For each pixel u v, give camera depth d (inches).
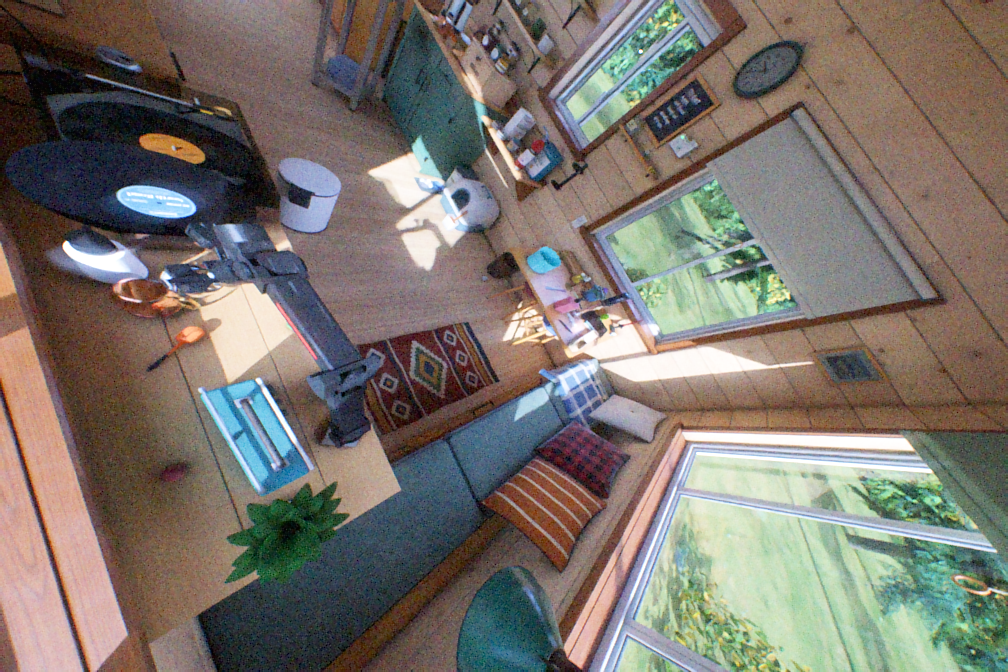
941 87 40.51
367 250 73.49
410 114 93.32
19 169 16.78
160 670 18.35
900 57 41.99
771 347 61.06
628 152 69.20
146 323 22.88
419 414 64.05
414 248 84.00
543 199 88.37
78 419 19.07
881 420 48.66
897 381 50.60
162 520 19.52
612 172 72.86
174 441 21.28
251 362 26.04
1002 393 43.90
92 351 20.60
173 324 23.84
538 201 89.76
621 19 64.19
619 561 36.98
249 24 79.56
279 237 32.17
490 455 51.90
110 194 19.93
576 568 37.54
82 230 18.73
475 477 48.32
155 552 18.84
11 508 13.69
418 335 72.34
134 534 18.62
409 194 92.25
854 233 48.60
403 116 96.03
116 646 13.92
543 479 50.20
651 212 72.70
